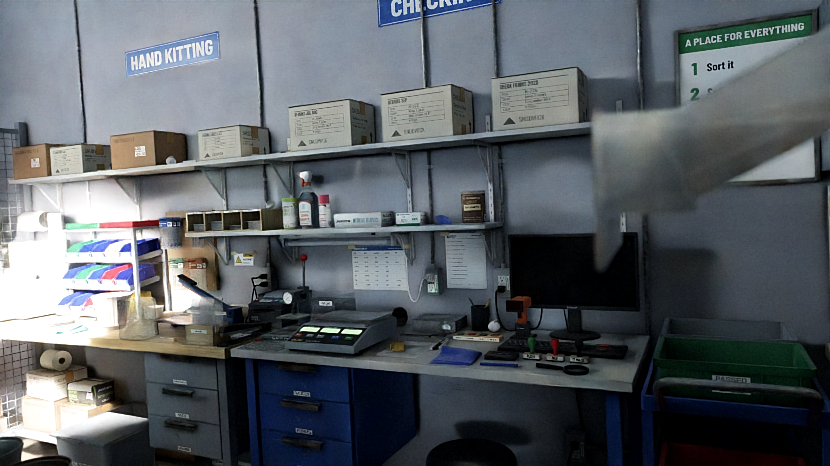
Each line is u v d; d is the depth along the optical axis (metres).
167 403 2.658
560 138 2.445
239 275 3.238
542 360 2.026
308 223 2.787
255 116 3.128
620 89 2.333
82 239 3.791
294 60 2.999
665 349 1.891
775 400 1.538
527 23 2.477
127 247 3.361
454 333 2.510
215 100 3.241
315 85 2.953
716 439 2.138
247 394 2.442
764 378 1.546
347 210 2.913
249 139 2.934
